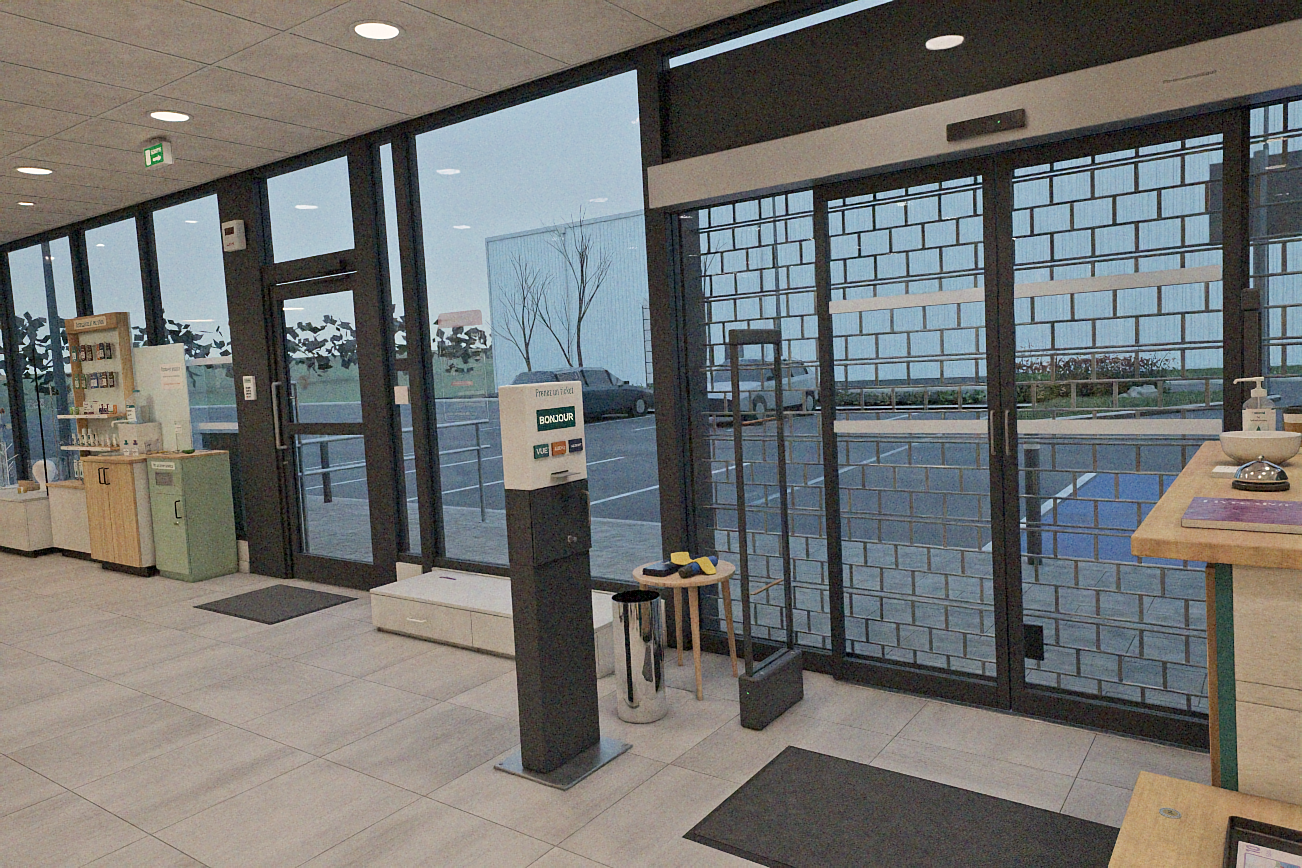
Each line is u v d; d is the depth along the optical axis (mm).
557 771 3040
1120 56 2981
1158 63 2793
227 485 6539
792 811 2703
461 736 3404
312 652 4559
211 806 2977
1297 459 1965
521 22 3757
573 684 3138
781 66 3816
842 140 3416
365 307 5486
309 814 2876
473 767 3135
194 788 3117
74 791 3162
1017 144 3119
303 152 5699
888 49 3538
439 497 5362
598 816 2750
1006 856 2422
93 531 6942
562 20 3758
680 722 3417
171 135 5205
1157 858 1114
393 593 4741
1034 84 3003
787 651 3574
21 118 4783
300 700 3891
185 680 4253
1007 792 2774
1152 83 2806
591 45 4065
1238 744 1262
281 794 3027
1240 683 1254
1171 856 1117
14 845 2820
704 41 3946
